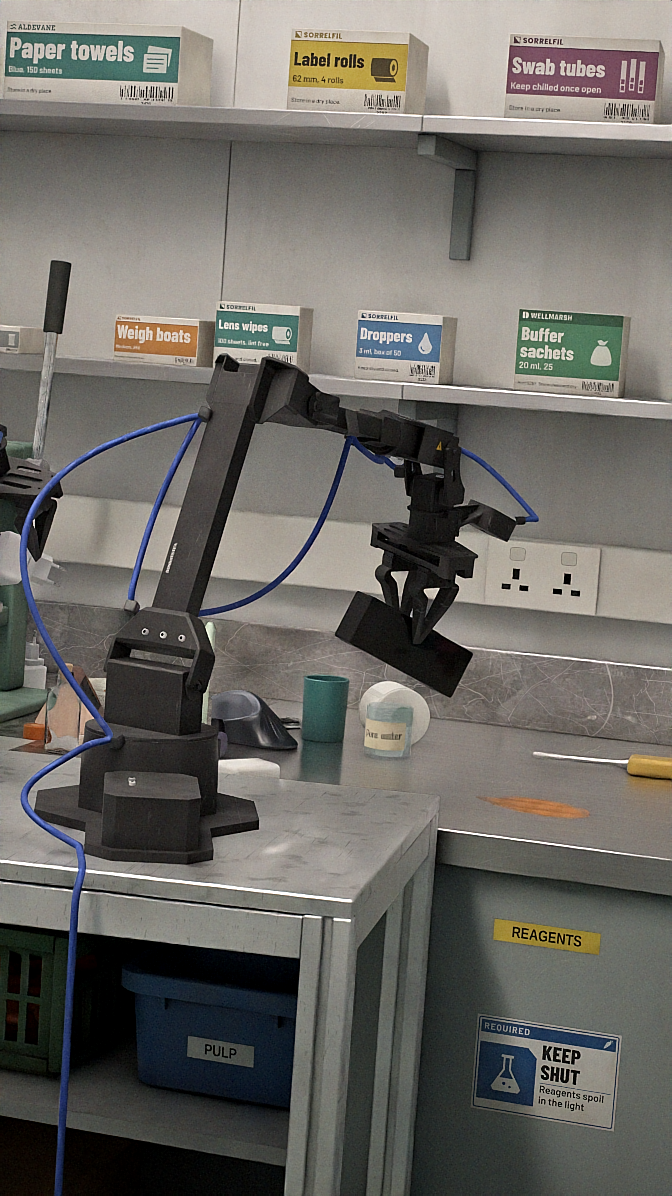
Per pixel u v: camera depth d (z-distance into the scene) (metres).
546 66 2.781
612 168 2.952
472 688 3.049
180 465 3.164
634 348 2.963
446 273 3.029
